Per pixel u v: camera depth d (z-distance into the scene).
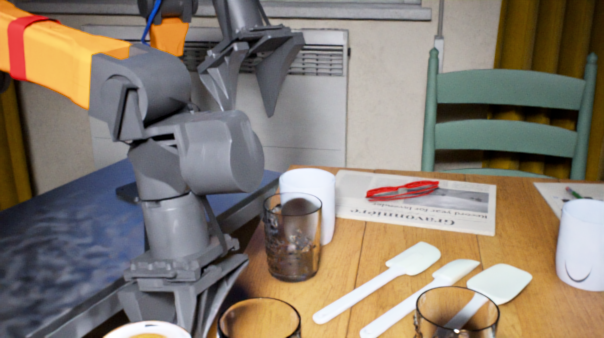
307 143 1.926
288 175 0.986
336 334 0.754
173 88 0.586
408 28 1.860
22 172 2.008
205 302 0.590
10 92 1.930
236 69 0.831
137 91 0.556
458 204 1.091
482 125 1.561
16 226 1.120
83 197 1.240
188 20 1.121
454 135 1.576
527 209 1.085
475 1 1.806
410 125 1.951
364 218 1.045
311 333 0.756
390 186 1.128
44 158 2.199
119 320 2.105
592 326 0.768
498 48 1.693
